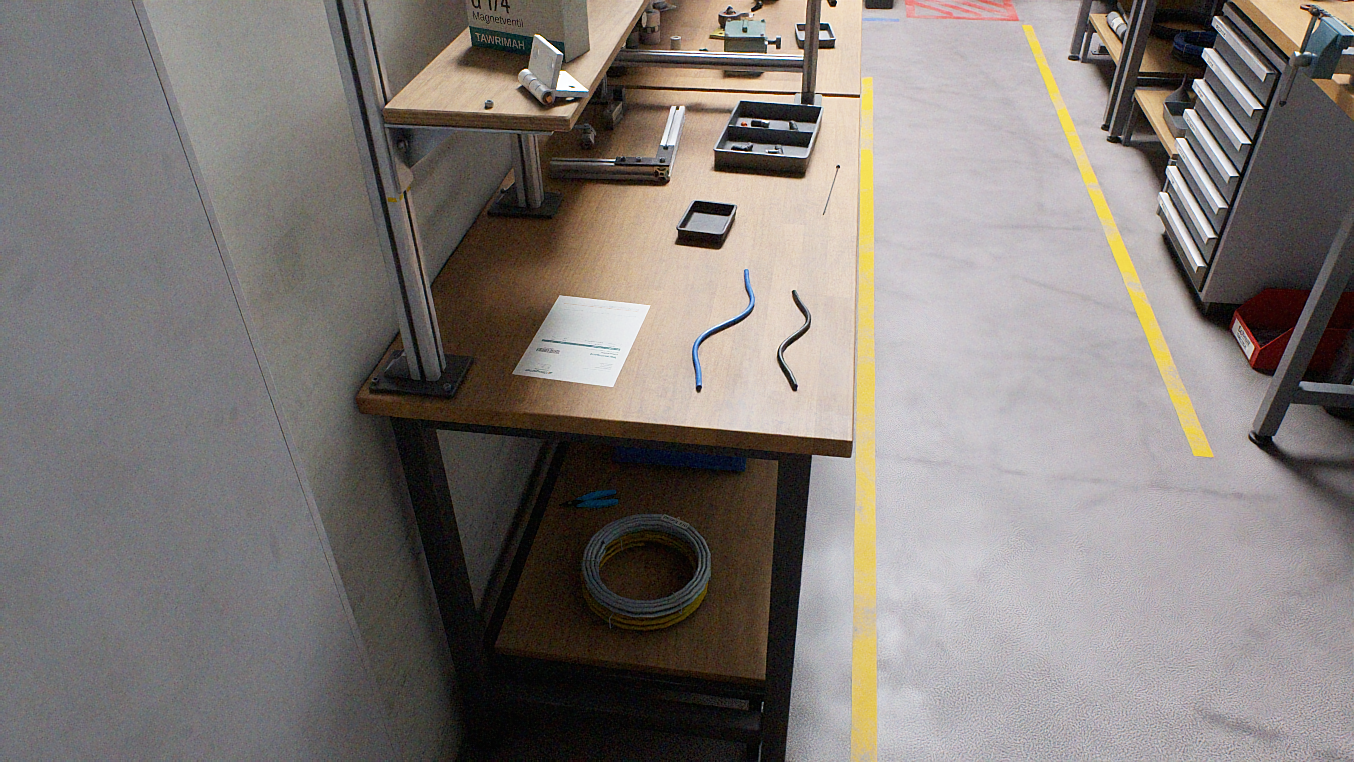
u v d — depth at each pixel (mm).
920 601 2149
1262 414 2505
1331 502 2369
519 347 1406
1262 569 2203
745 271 1549
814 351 1383
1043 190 3738
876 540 2298
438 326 1454
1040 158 3969
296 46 1115
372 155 1144
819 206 1740
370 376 1357
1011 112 4361
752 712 1725
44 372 621
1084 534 2300
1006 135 4160
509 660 1785
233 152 1013
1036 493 2414
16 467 605
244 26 1015
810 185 1808
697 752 1866
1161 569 2209
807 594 2171
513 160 1690
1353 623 2078
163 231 723
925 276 3249
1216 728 1885
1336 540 2269
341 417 1296
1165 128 3599
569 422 1283
